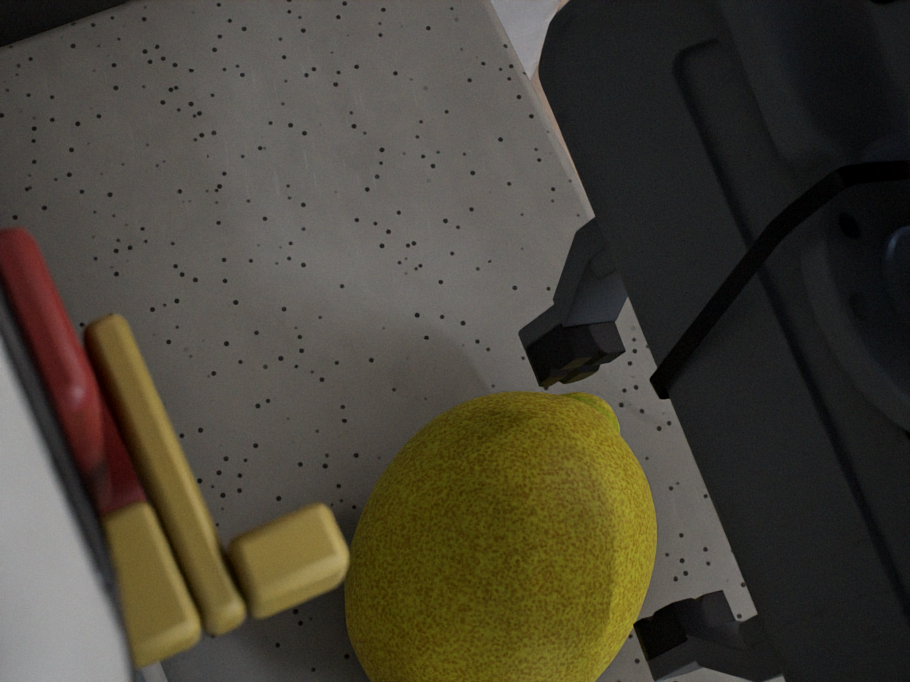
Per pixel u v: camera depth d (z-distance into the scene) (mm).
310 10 632
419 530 524
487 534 518
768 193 454
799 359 450
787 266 452
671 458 604
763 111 436
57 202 605
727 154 461
